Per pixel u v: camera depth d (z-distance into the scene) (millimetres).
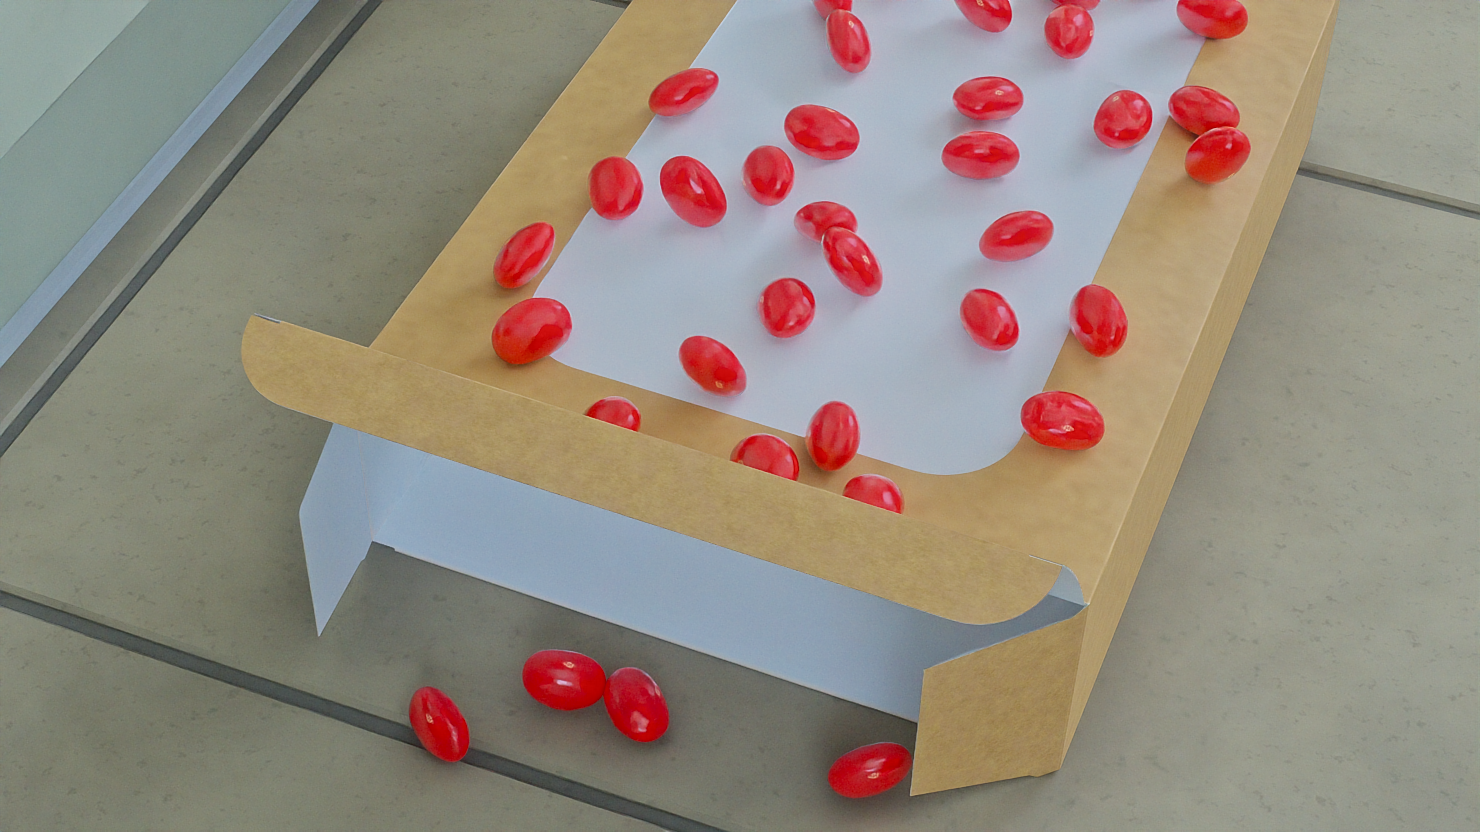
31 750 804
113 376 927
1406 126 1048
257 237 984
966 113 891
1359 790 801
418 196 1004
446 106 1046
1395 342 953
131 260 974
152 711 816
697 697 824
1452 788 802
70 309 953
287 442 904
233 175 1016
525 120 1040
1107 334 807
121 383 924
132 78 967
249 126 1034
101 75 945
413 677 828
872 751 784
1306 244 993
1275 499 893
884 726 817
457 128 1035
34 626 841
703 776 801
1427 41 1092
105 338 942
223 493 886
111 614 845
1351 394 932
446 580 859
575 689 810
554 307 811
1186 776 804
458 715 796
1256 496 894
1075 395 788
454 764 803
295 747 807
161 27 978
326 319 951
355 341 943
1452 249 992
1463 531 883
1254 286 974
